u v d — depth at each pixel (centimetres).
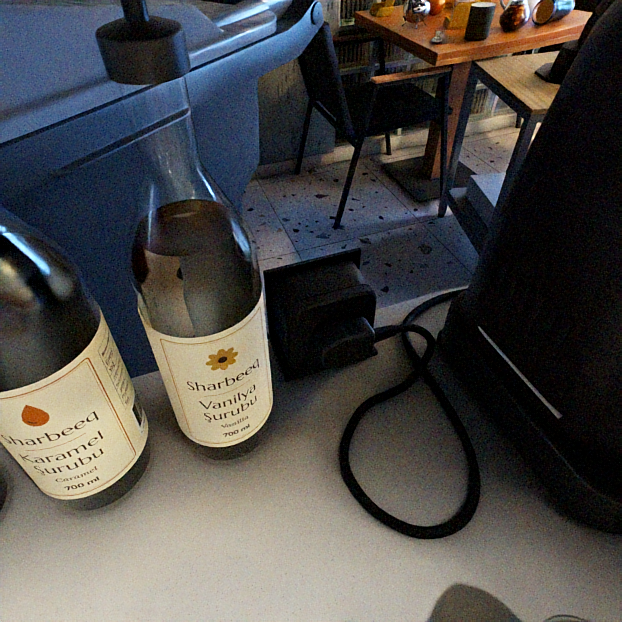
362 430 36.9
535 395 31.9
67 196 57.4
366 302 37.6
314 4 79.3
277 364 42.0
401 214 215.0
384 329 38.2
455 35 174.4
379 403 38.7
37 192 54.0
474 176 191.0
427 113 193.1
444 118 189.7
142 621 28.7
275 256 194.1
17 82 47.1
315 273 38.7
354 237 202.6
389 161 254.8
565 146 25.9
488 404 36.2
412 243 197.9
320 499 33.0
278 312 38.6
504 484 33.6
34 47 49.0
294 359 39.2
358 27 215.6
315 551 30.6
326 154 250.6
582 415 29.1
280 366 41.3
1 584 30.9
